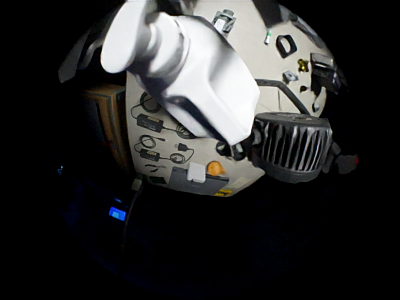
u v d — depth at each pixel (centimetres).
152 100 27.3
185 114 11.5
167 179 58.3
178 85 6.8
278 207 138.8
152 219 221.5
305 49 11.6
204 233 388.8
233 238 224.3
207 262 161.2
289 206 106.9
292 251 58.4
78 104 19.4
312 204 84.9
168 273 106.1
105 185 59.7
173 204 276.5
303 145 9.8
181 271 121.9
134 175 60.0
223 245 241.7
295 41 11.4
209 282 83.1
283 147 11.9
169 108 11.2
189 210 284.5
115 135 29.8
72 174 93.1
